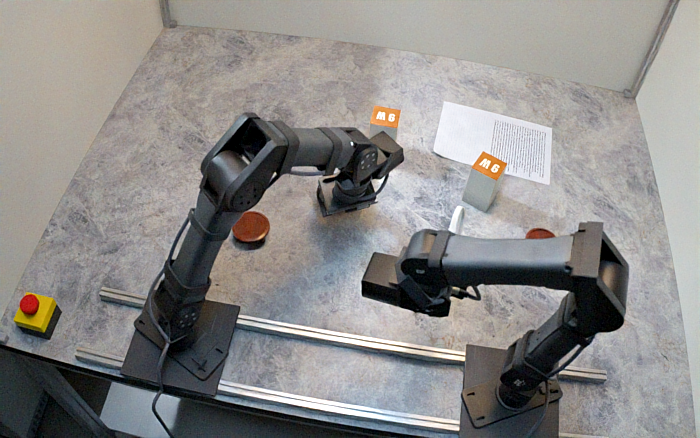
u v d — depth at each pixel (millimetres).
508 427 1001
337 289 1192
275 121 881
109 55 1408
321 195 1234
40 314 1064
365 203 1183
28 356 1094
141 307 1141
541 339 844
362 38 1663
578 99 1586
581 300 693
